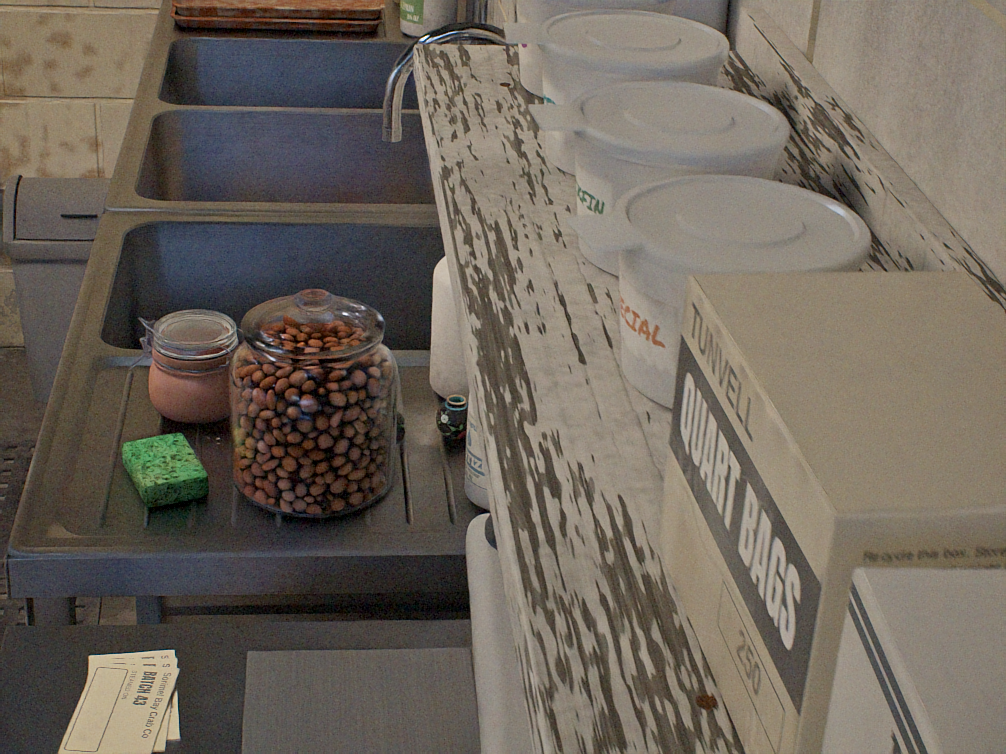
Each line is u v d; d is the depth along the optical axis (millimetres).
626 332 802
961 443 529
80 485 1799
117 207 2463
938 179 954
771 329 596
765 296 620
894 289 634
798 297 621
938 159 954
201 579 1696
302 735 1341
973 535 499
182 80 3253
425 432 1941
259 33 3304
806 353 580
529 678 616
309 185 2942
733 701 589
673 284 759
